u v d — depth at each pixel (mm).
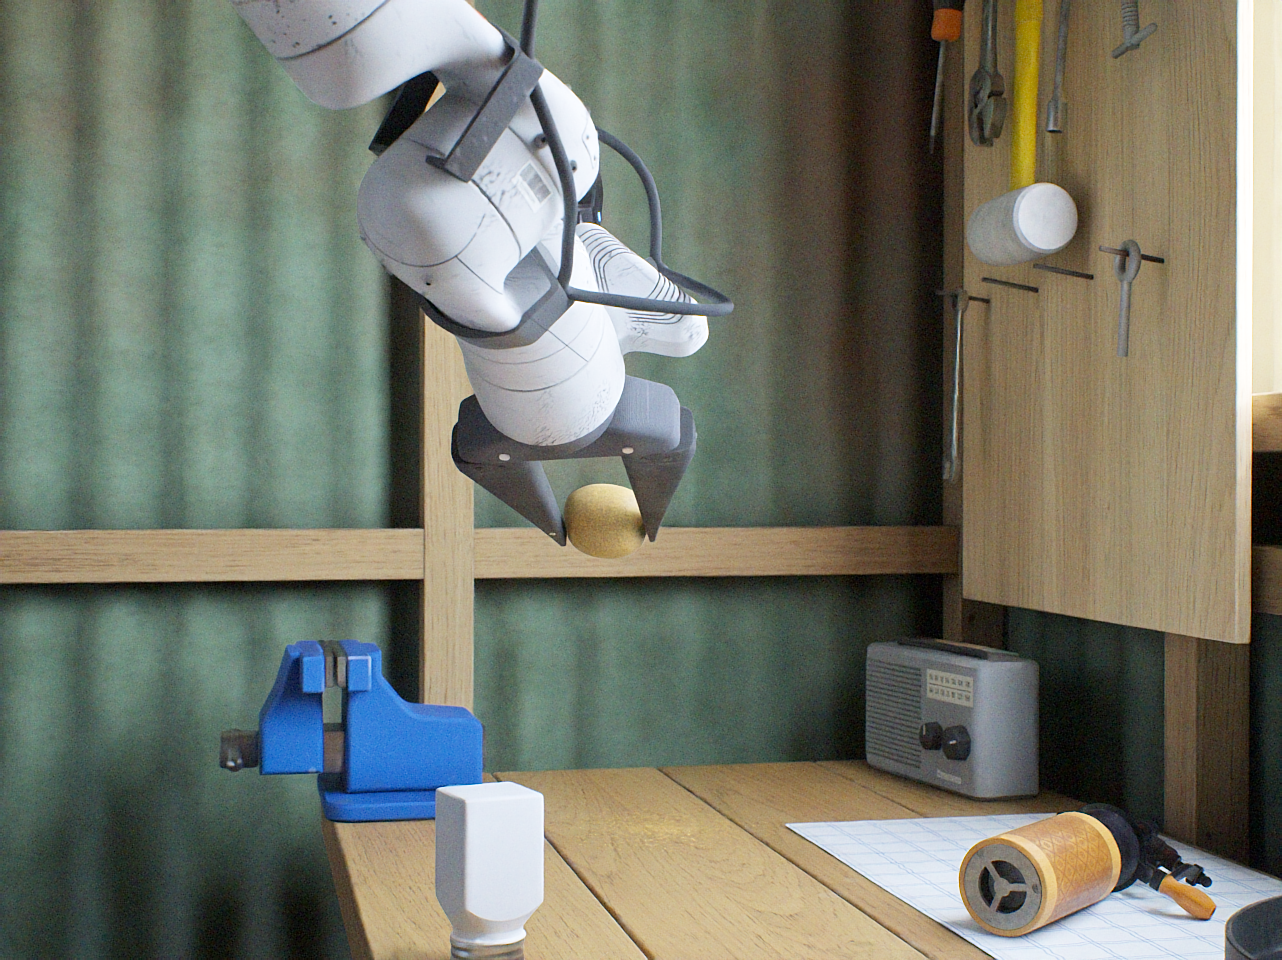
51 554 1551
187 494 1619
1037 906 1005
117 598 1607
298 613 1645
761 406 1734
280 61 685
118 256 1606
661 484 979
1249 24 1213
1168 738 1343
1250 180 1213
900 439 1767
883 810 1415
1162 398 1310
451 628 1624
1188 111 1274
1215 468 1239
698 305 809
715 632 1740
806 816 1389
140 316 1620
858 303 1768
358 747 1403
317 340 1656
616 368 869
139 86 1619
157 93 1624
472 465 954
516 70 693
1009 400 1569
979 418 1633
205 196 1622
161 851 1627
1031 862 1008
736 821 1372
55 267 1605
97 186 1601
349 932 1165
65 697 1611
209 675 1627
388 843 1284
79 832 1610
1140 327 1342
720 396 1741
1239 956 739
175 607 1622
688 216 1717
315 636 1657
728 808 1422
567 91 725
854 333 1763
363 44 667
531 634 1687
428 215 702
